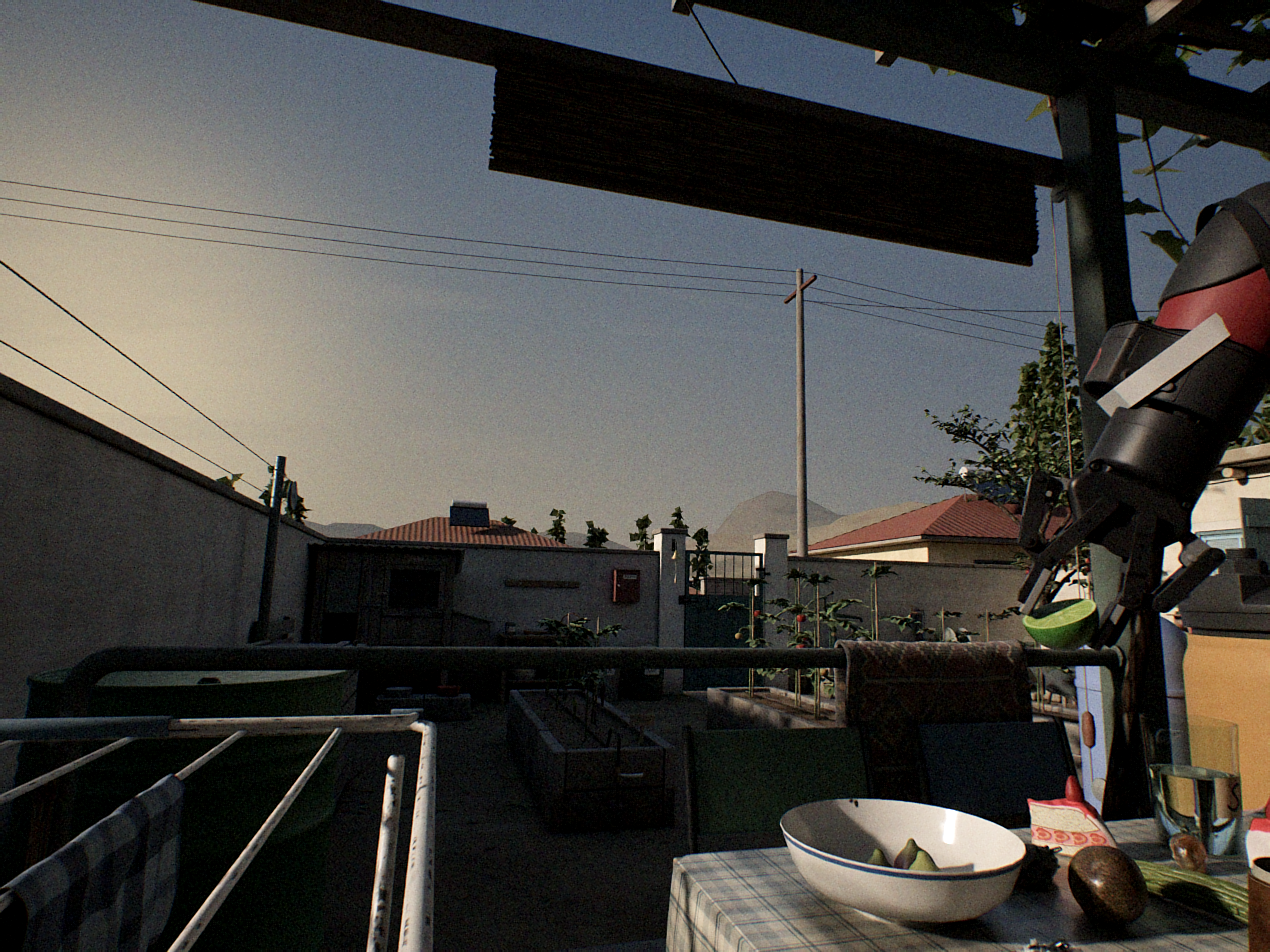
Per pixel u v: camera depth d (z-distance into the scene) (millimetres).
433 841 504
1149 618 1733
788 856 952
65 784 1168
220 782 1381
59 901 437
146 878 572
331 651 1305
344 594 6610
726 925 755
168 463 3061
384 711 6122
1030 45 1977
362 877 2802
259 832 512
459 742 5376
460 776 4380
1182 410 515
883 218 1902
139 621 2941
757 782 1394
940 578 9498
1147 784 1721
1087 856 771
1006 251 2043
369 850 3095
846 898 736
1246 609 2393
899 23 1858
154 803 589
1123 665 1781
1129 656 1745
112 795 1311
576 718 4534
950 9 1914
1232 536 7635
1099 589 1867
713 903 803
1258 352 497
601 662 1433
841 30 1882
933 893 700
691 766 1373
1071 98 2063
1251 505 6540
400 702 6167
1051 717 5071
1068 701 8483
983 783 1512
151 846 580
